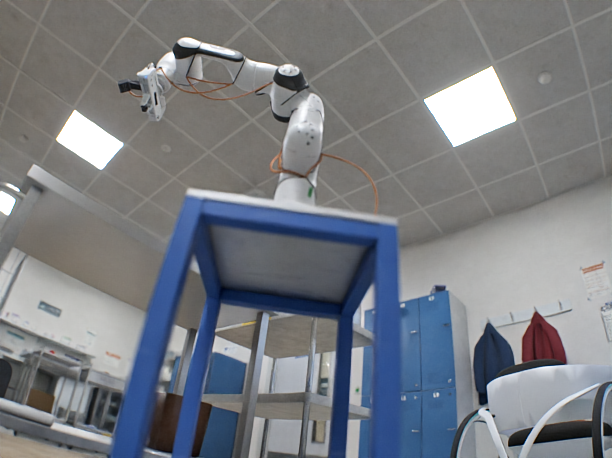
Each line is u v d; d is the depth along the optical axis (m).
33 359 3.718
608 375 1.386
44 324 5.461
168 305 0.580
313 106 1.160
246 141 3.183
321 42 2.354
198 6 2.185
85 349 5.687
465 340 3.151
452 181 3.324
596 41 1.992
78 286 6.153
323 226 0.701
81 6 2.166
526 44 2.135
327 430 3.845
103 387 3.658
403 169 3.270
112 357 6.225
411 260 4.153
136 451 0.451
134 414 0.479
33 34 2.329
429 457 2.506
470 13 2.038
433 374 2.848
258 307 1.041
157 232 4.589
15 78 2.677
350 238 0.708
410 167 3.240
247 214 0.698
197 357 0.920
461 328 3.151
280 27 2.286
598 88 2.275
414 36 2.236
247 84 1.277
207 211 0.692
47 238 1.135
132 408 0.483
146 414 0.488
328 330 1.650
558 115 2.546
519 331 2.953
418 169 3.252
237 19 2.255
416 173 3.297
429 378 2.857
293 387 4.485
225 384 4.657
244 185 3.676
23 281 5.390
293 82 1.170
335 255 0.837
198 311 1.512
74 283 6.110
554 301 2.858
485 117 2.685
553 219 3.204
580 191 3.121
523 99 2.492
